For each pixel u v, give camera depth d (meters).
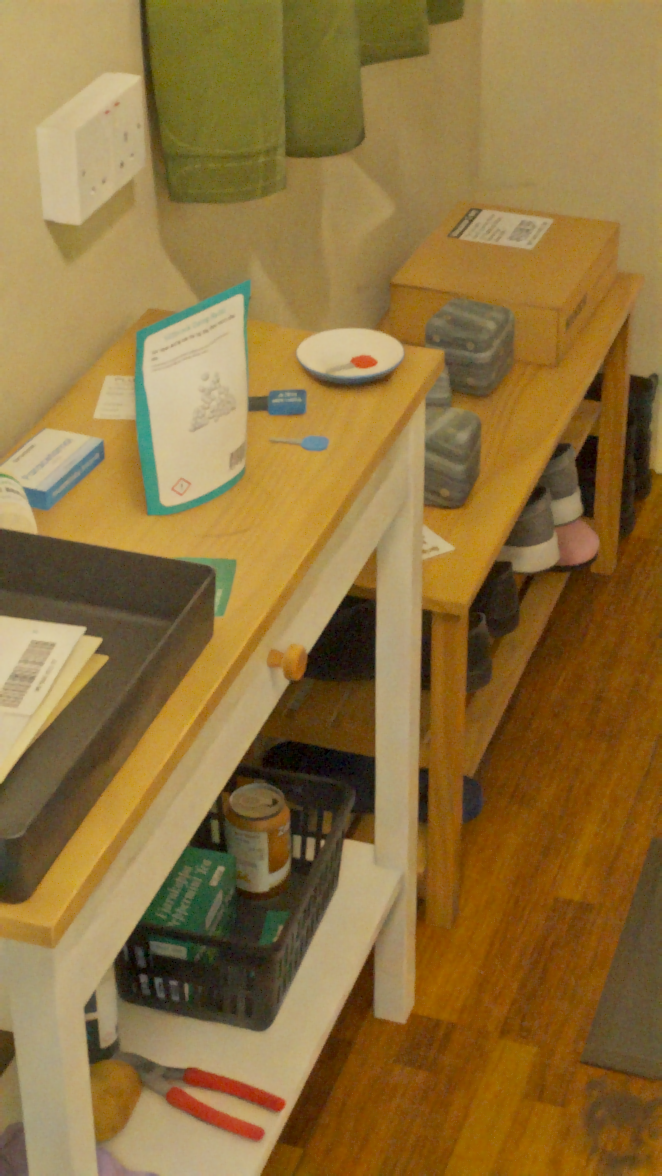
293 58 2.145
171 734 1.572
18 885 1.404
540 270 2.862
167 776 1.555
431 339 2.731
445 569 2.405
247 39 2.048
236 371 1.825
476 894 2.658
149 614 1.688
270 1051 2.130
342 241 2.789
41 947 1.441
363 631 2.546
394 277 2.847
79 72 1.975
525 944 2.581
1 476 1.794
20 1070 1.510
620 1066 2.400
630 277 3.044
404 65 2.915
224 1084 2.076
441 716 2.450
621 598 3.212
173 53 2.057
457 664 2.407
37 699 1.584
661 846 2.717
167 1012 2.176
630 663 3.070
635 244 3.350
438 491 2.498
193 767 1.654
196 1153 2.020
